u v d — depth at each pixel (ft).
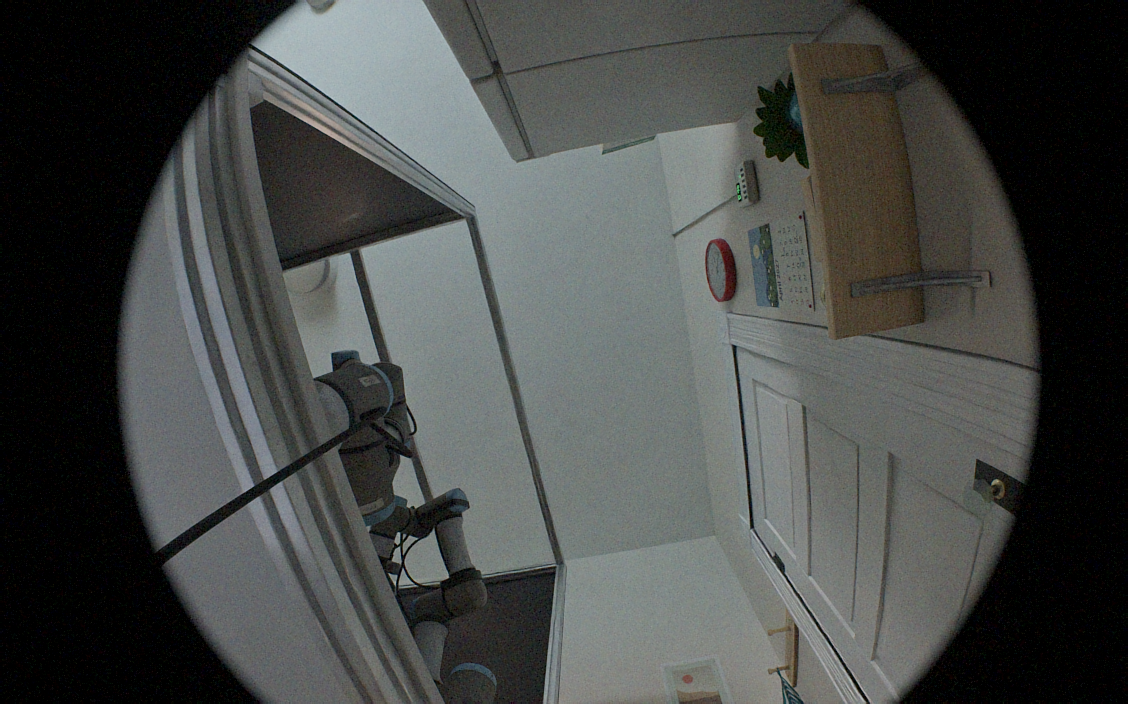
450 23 1.590
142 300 1.112
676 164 6.116
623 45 2.031
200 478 1.228
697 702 4.777
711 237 5.233
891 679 2.522
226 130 0.996
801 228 3.026
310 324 7.568
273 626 1.342
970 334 1.674
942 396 1.855
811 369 3.193
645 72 2.374
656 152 6.910
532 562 8.464
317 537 1.120
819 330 2.967
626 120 3.115
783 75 2.737
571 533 8.318
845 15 1.867
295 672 1.388
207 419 1.185
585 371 7.667
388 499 1.827
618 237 7.197
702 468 8.006
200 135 0.886
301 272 6.908
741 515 5.896
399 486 8.180
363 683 1.179
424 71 6.674
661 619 6.382
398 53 6.606
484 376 7.714
